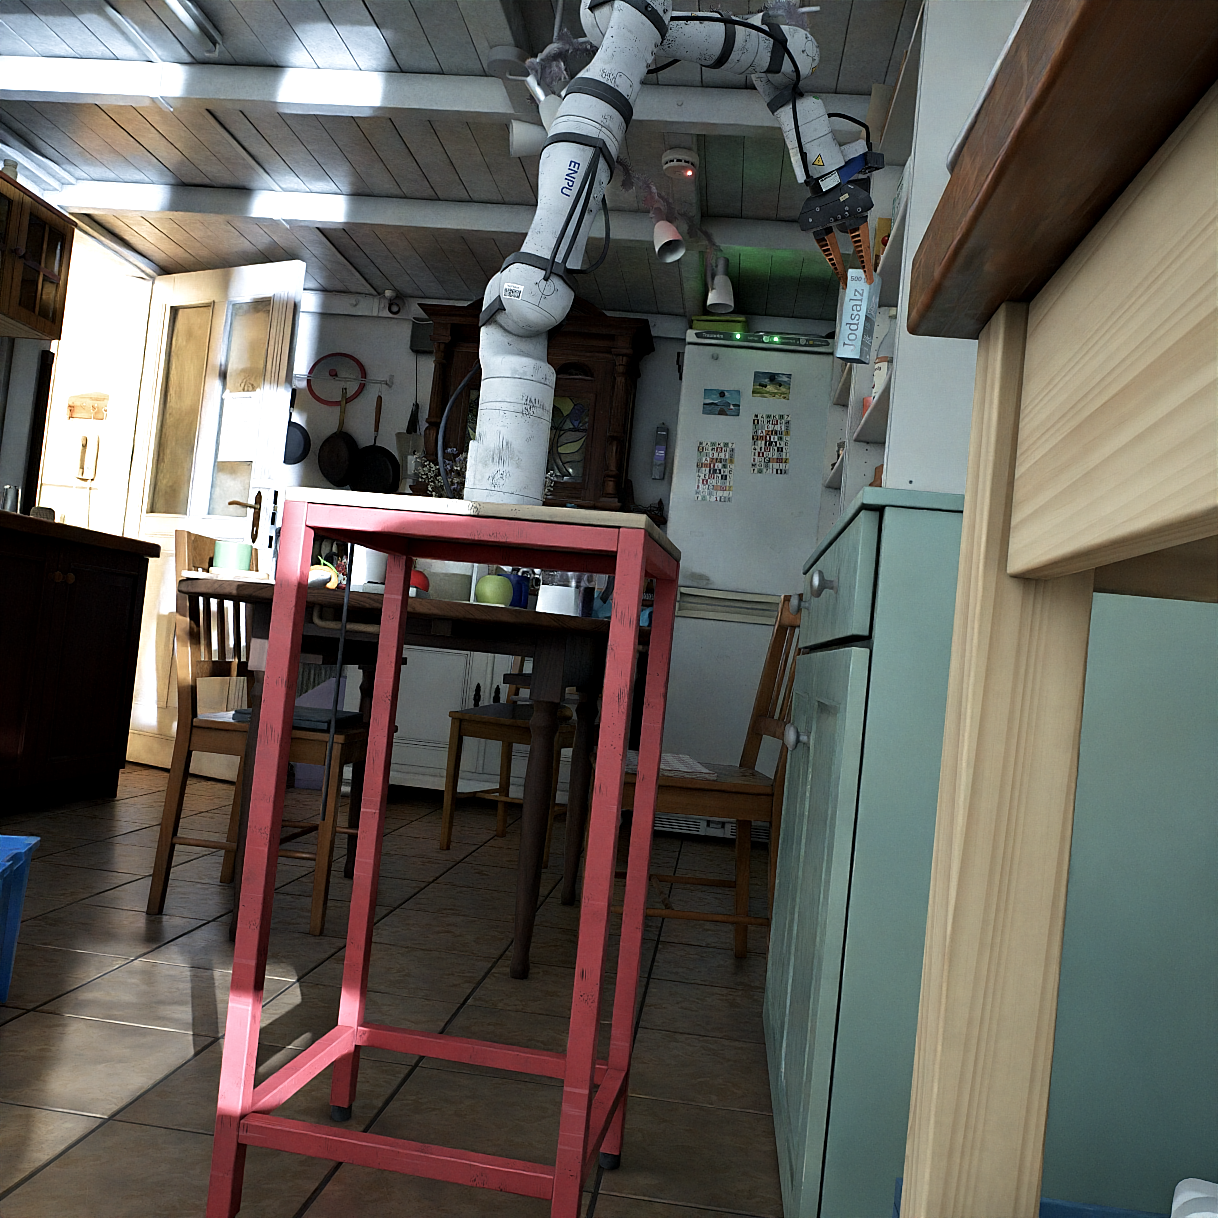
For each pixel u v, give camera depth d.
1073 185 0.344
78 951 2.191
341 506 1.246
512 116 3.096
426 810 4.421
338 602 1.935
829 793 1.222
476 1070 1.786
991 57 2.052
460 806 4.618
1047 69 0.286
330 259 4.760
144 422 5.018
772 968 1.858
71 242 3.965
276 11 2.861
